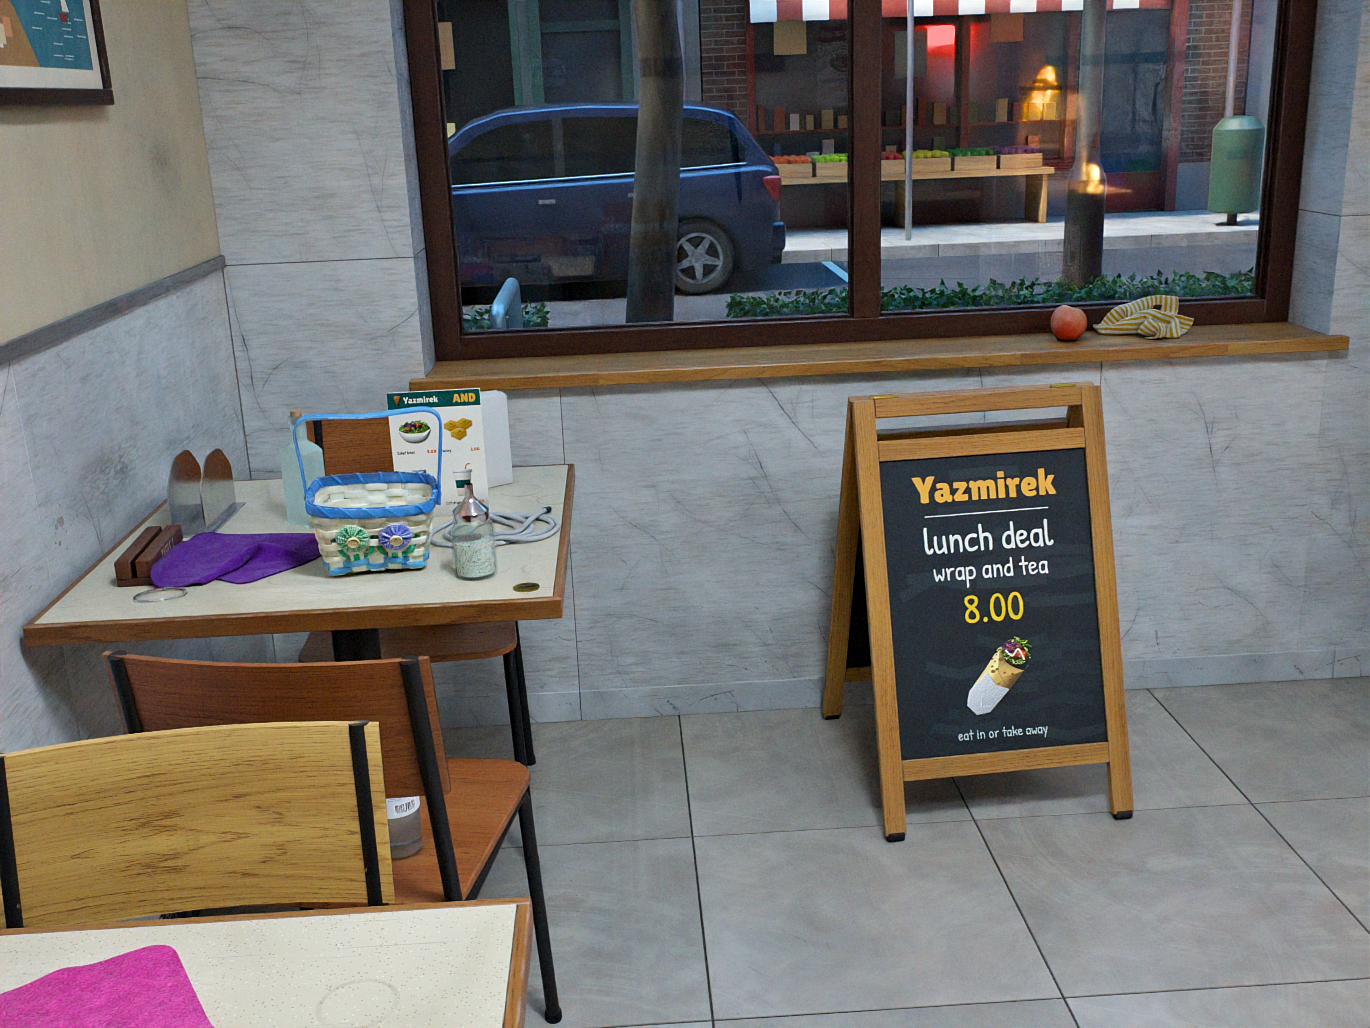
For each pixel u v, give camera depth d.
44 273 1.977
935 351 3.014
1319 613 3.223
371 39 2.748
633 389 2.984
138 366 2.342
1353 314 3.015
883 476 2.645
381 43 2.751
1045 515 2.676
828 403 3.015
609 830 2.717
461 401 2.178
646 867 2.580
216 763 1.379
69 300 2.062
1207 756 2.916
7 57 1.855
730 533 3.092
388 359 2.939
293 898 1.402
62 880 1.364
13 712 1.809
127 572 1.950
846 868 2.550
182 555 2.073
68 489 2.024
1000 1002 2.165
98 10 2.176
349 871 1.395
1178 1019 2.106
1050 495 2.678
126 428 2.271
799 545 3.109
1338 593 3.210
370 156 2.814
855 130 3.033
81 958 1.094
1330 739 2.968
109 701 2.138
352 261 2.875
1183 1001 2.146
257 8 2.721
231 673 1.537
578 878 2.553
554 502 2.286
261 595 1.901
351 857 1.393
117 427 2.231
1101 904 2.407
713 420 3.014
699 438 3.024
